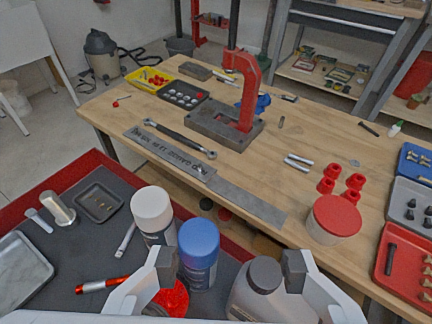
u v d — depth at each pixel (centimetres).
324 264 61.1
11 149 186.0
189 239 33.7
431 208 69.6
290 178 78.4
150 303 30.8
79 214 57.7
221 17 256.0
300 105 106.5
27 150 185.6
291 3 195.3
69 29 238.1
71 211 54.9
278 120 98.9
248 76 72.0
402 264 60.1
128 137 89.1
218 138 87.1
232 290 32.8
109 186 63.5
